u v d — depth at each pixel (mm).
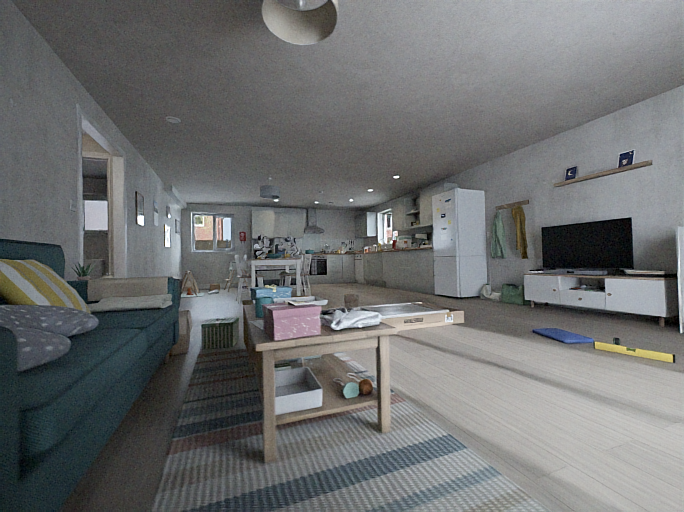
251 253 8488
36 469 601
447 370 1816
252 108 3144
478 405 1378
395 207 7320
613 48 2354
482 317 3396
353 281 9142
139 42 2177
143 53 2291
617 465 965
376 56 2384
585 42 2280
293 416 1071
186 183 6008
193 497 867
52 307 1025
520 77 2707
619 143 3365
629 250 3151
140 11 1911
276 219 8551
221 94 2871
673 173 2960
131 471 989
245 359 2094
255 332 1144
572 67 2580
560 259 3811
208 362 2048
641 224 3196
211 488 900
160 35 2115
